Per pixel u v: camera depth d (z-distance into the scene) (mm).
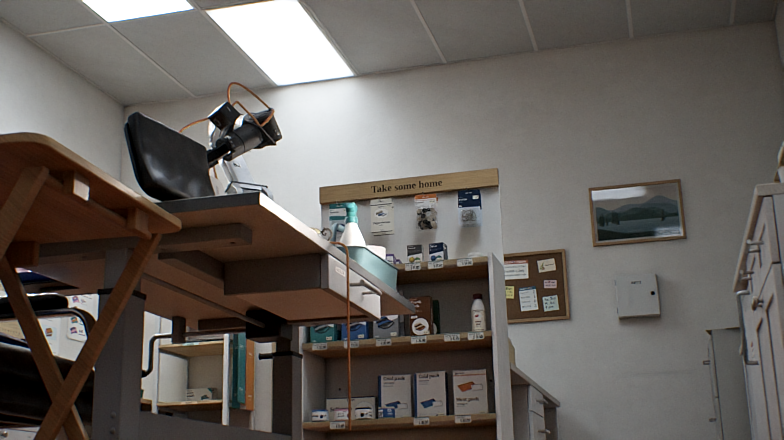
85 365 1717
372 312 2576
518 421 4838
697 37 6495
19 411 2030
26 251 1843
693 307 6077
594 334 6186
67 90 6765
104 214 1599
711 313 6041
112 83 7079
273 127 2374
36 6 5985
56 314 2491
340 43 6564
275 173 7025
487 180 4477
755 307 2806
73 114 6808
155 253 2121
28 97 6327
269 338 2873
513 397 4873
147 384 6868
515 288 6376
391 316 4175
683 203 6249
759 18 6374
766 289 2647
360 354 4405
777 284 2444
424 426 4206
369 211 4612
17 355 2063
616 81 6560
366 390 4402
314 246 2228
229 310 2631
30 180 1405
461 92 6820
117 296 1738
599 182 6419
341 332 4212
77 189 1479
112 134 7282
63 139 6663
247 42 6500
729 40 6436
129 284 1739
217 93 7284
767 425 2995
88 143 6957
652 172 6348
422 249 4236
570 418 6096
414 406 4172
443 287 4431
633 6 6176
